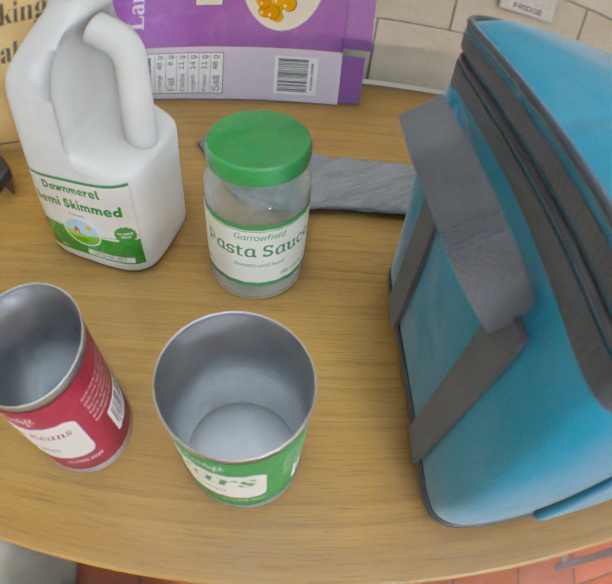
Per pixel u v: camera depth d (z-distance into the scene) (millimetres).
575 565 556
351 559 254
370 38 504
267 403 302
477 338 198
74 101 273
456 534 266
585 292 132
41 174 301
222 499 257
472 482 201
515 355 168
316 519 269
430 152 164
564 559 594
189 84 530
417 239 283
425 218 268
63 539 237
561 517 272
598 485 183
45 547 231
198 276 377
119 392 276
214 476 211
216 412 306
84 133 290
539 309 156
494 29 193
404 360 325
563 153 139
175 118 514
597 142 132
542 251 156
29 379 266
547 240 152
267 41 504
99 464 266
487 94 194
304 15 485
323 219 428
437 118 175
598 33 495
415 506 278
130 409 297
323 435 305
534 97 152
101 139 295
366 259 403
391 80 602
